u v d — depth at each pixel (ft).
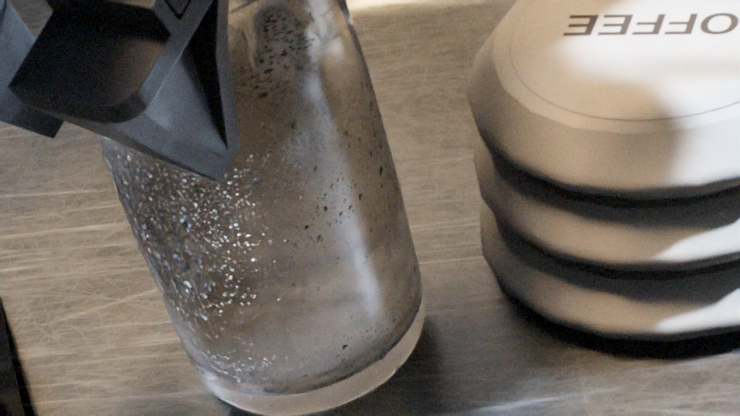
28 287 1.830
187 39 1.081
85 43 1.100
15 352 1.758
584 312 1.486
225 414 1.601
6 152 2.028
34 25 2.164
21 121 1.406
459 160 1.757
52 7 1.122
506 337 1.557
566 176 1.417
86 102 1.077
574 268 1.493
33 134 2.037
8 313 1.809
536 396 1.495
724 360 1.455
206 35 1.219
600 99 1.424
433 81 1.867
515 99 1.462
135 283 1.779
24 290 1.829
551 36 1.508
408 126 1.823
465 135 1.783
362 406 1.553
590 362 1.503
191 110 1.275
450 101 1.832
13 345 1.767
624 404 1.456
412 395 1.543
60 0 1.106
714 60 1.414
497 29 1.542
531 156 1.442
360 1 2.013
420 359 1.572
